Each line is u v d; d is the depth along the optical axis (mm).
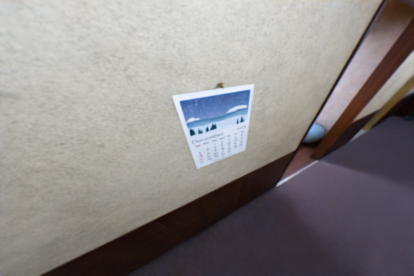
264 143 748
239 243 1140
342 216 1272
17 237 360
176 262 1057
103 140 313
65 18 186
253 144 691
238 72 377
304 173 1815
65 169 311
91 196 395
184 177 571
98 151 323
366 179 1642
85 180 354
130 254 788
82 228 461
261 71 416
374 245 1055
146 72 271
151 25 232
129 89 275
